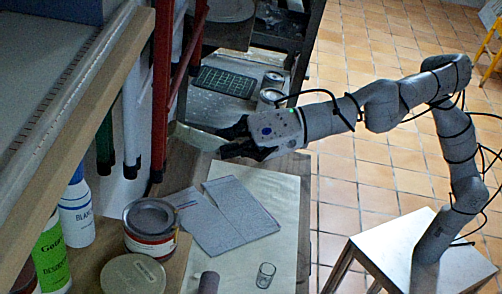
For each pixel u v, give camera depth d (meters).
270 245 1.296
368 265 1.577
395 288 1.504
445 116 1.191
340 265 1.710
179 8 0.948
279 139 0.905
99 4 0.337
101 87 0.317
